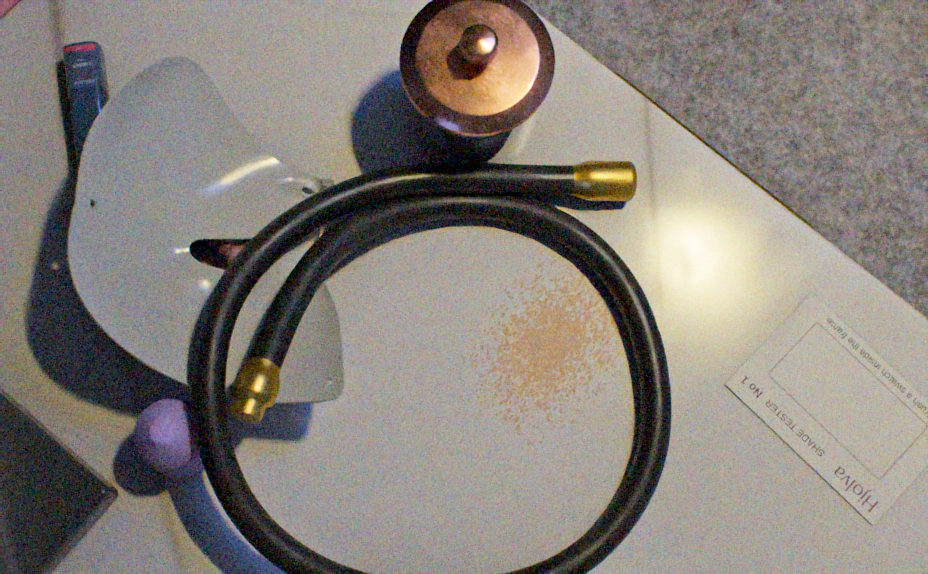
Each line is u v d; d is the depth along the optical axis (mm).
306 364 636
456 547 660
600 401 677
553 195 699
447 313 684
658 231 697
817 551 665
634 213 698
